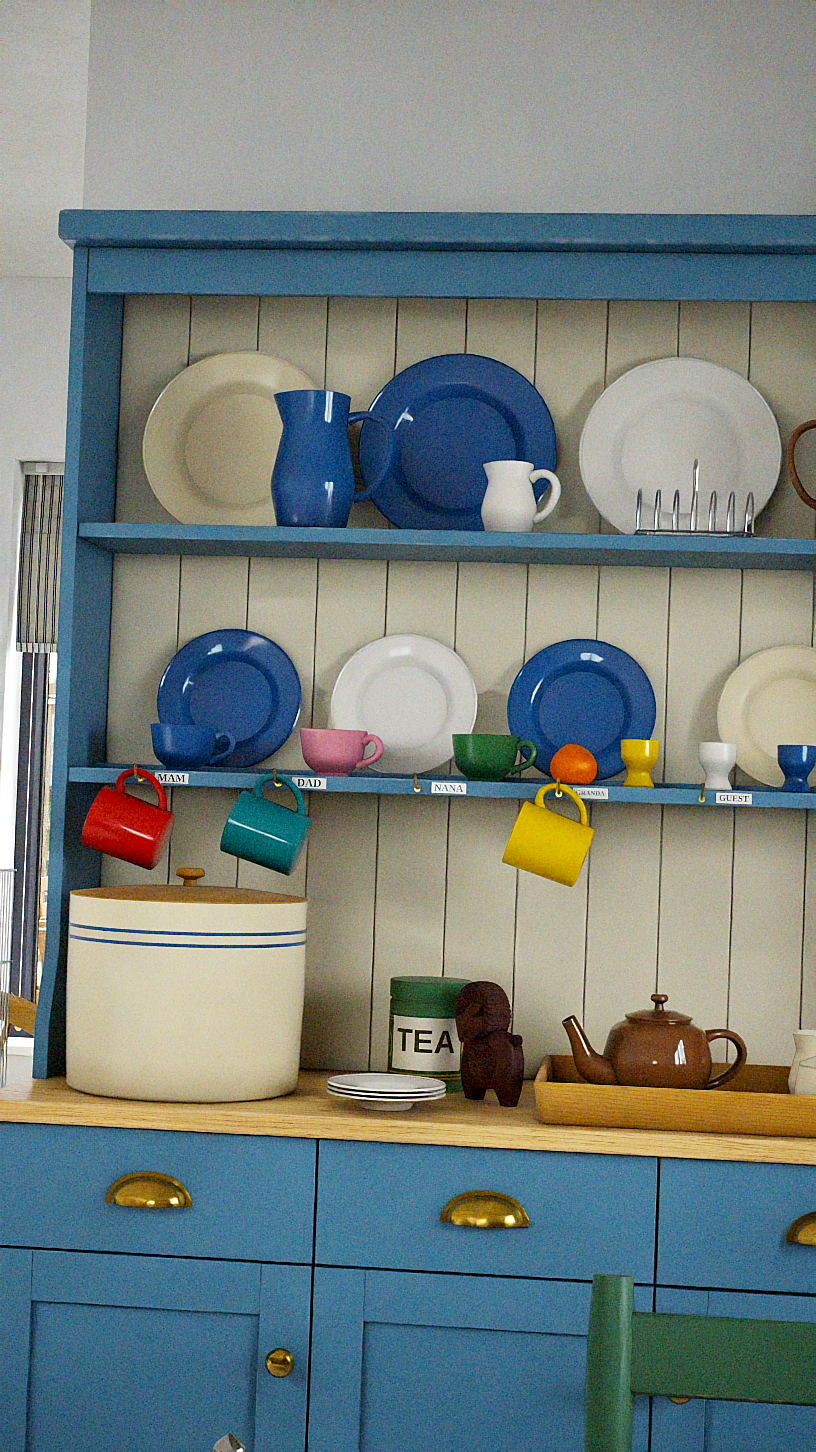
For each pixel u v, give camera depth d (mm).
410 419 2967
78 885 2894
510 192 3006
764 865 2909
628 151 2990
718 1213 2497
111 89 3071
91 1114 2565
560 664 2932
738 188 2972
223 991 2608
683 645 2929
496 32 3015
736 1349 1620
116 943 2615
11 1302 2582
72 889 2864
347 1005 2963
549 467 2920
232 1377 2559
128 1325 2575
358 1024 2960
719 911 2913
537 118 3005
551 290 2768
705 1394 1617
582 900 2933
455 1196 2530
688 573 2931
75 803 2864
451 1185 2531
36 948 5635
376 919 2962
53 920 2812
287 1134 2540
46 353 5501
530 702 2925
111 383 2978
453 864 2953
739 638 2923
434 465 2955
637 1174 2508
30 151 4413
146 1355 2571
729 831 2915
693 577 2931
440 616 2966
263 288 2808
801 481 2919
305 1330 2544
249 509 2961
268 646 2975
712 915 2914
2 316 5517
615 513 2902
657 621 2934
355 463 2985
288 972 2676
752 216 2705
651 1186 2506
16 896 5610
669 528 2894
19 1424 2577
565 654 2933
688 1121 2516
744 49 2977
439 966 2951
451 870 2953
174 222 2782
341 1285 2541
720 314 2938
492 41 3015
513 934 2942
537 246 2751
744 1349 1620
